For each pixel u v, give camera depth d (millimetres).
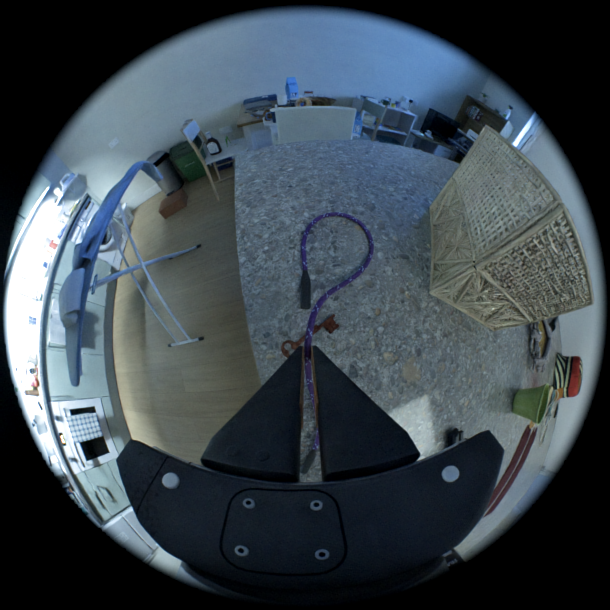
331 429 55
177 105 562
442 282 180
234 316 1084
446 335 196
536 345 155
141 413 876
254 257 225
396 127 1218
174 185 1361
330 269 219
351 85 763
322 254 225
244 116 667
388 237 233
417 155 318
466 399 170
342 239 230
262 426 57
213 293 1124
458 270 149
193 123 643
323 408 70
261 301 210
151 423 862
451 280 161
